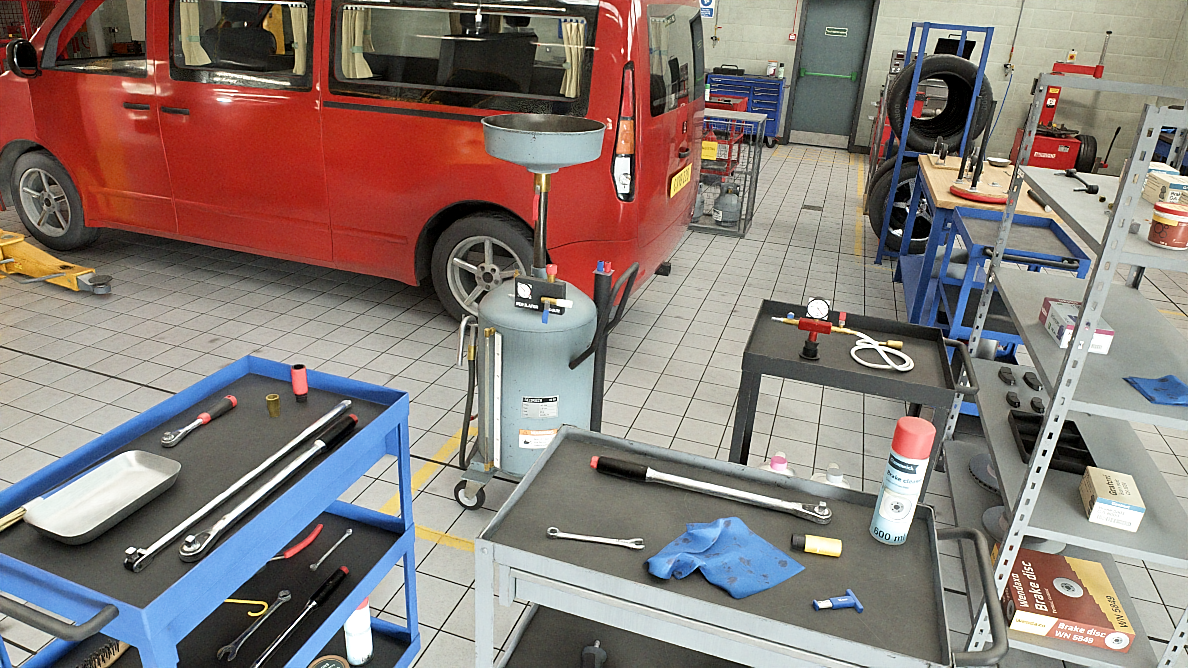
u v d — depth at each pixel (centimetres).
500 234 389.7
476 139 371.4
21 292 441.9
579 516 141.3
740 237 628.8
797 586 126.7
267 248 440.9
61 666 143.0
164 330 403.7
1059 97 951.8
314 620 158.4
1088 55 925.0
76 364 362.5
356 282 485.3
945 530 139.5
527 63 494.5
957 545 270.9
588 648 155.8
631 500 146.7
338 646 197.0
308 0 383.0
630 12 341.1
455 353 396.7
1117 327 230.0
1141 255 166.6
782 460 235.8
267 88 401.2
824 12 1021.6
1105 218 197.5
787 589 125.9
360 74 389.8
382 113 382.7
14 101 468.3
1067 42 927.7
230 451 151.6
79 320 409.6
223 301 445.4
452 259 405.8
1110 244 167.6
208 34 433.0
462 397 353.7
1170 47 893.1
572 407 252.6
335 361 380.9
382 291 473.1
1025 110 970.0
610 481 152.2
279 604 161.3
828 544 133.2
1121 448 237.1
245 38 453.0
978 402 263.5
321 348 393.7
